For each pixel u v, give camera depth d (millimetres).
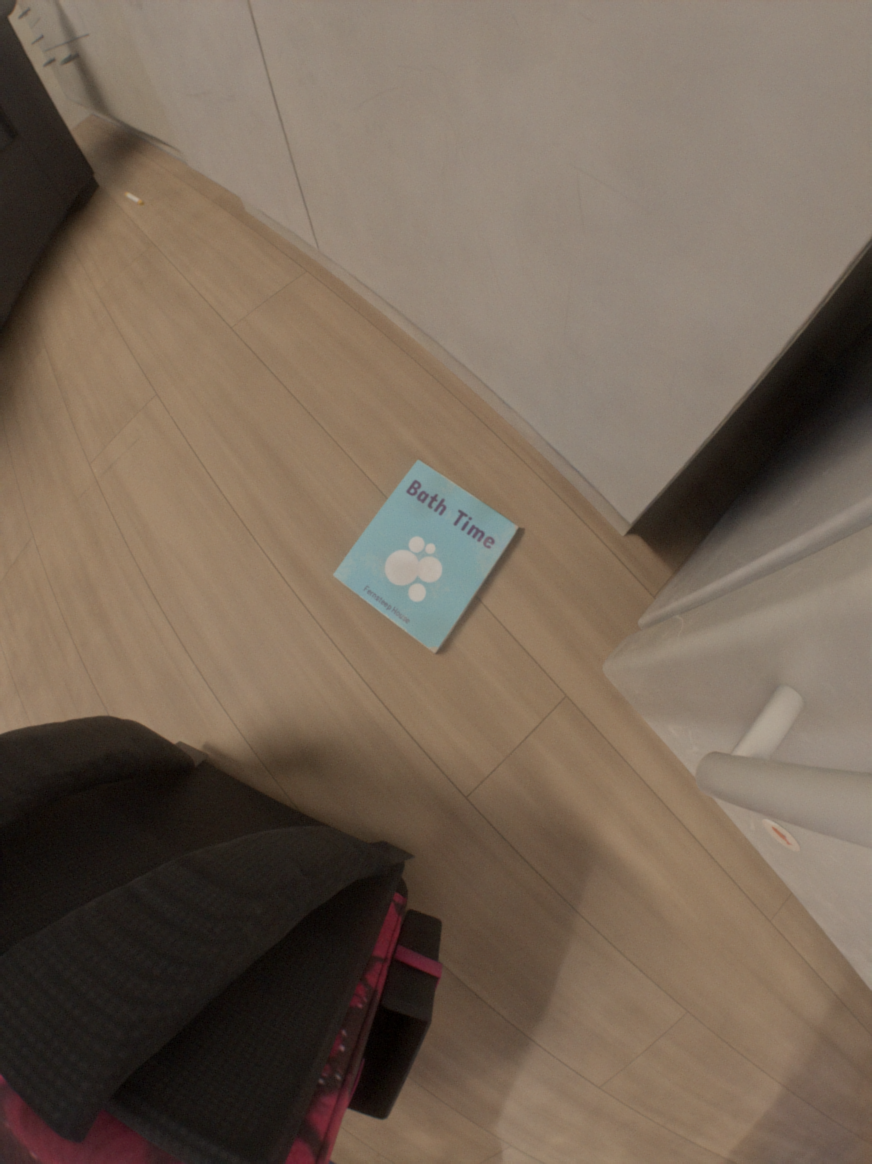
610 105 123
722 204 127
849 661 141
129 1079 79
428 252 301
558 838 456
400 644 498
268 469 540
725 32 68
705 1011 402
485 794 466
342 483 536
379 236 329
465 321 339
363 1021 200
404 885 428
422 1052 397
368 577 493
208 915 143
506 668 493
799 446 368
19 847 150
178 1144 66
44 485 543
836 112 66
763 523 298
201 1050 111
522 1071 391
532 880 446
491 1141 362
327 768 470
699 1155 336
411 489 514
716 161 114
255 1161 72
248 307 600
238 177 419
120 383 577
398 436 549
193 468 542
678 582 428
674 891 440
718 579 302
